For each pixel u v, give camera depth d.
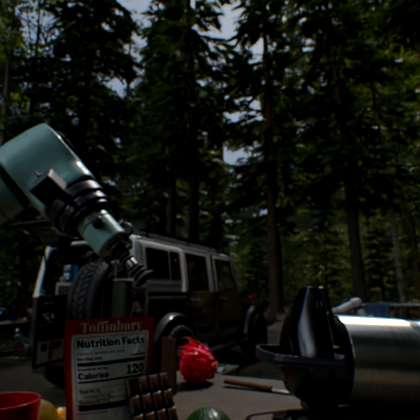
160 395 0.538
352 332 0.687
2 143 9.619
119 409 0.511
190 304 4.846
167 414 0.530
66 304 2.913
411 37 5.935
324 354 0.656
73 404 0.493
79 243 4.419
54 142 0.433
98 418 0.495
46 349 2.736
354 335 0.682
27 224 3.977
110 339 0.540
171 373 0.872
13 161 0.416
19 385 4.968
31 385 4.947
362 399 0.669
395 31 6.069
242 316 6.490
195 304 4.971
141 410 0.509
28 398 0.496
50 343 2.782
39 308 2.713
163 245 4.602
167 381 0.559
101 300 2.953
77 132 13.218
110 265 3.125
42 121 10.270
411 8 5.820
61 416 0.624
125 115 13.943
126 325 0.558
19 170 0.415
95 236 0.408
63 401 4.209
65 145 0.438
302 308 0.711
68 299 2.910
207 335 5.202
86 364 0.507
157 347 3.923
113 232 0.409
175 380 0.854
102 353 0.523
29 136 0.433
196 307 4.983
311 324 0.686
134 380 0.530
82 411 0.492
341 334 0.680
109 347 0.533
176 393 0.850
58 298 2.922
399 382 0.661
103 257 0.436
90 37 13.560
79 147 12.005
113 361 0.527
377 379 0.657
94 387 0.502
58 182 0.346
